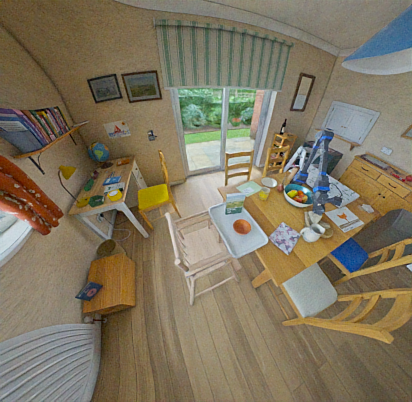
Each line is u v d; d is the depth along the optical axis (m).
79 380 0.553
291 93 1.993
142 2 0.794
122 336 0.873
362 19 0.989
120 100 1.292
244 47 1.317
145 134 1.667
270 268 0.682
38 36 0.747
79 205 0.999
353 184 1.885
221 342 0.904
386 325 0.345
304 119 2.489
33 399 0.448
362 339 0.825
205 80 1.458
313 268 0.935
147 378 0.692
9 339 0.417
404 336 0.821
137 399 0.616
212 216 0.909
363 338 0.828
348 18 0.978
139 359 0.773
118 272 1.018
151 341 0.878
